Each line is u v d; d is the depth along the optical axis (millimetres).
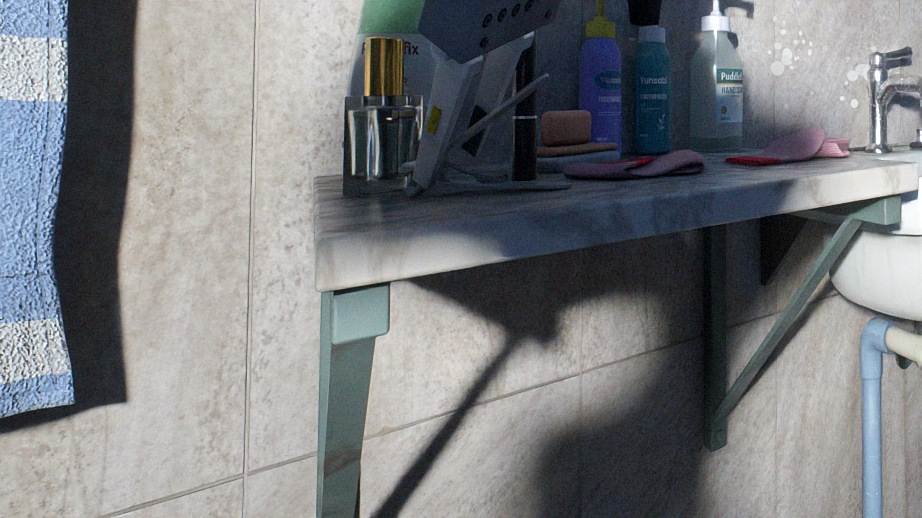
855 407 1082
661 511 837
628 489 808
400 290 653
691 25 893
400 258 335
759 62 971
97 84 520
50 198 449
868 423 1048
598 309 790
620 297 810
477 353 698
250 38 583
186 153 553
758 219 959
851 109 1101
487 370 704
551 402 749
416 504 656
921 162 1059
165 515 537
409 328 657
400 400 650
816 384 1025
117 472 520
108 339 519
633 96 789
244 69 579
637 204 425
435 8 383
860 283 783
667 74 797
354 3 636
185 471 545
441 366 675
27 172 439
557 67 767
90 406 511
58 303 454
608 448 792
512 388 721
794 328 999
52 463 497
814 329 1026
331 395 409
